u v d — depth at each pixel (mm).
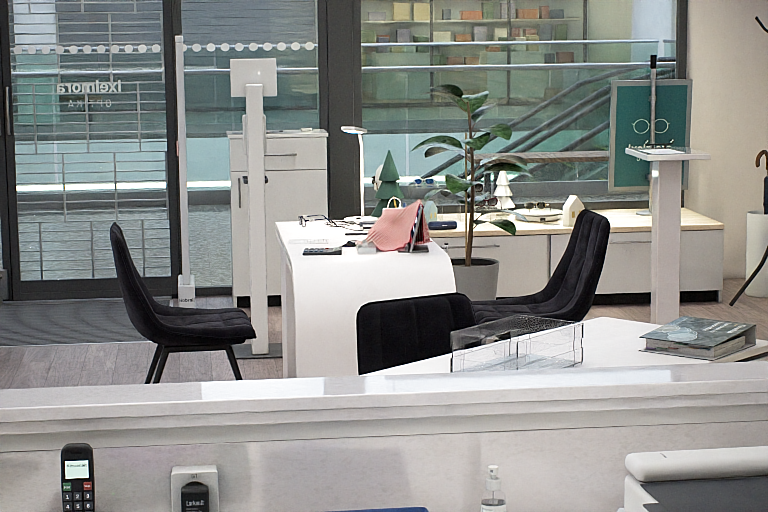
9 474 2544
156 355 6795
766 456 2391
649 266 9393
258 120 7998
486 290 8238
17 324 9041
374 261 6315
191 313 6825
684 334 4608
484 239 9257
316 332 6146
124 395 2583
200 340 6453
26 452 2543
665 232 8405
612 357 4538
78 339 8623
